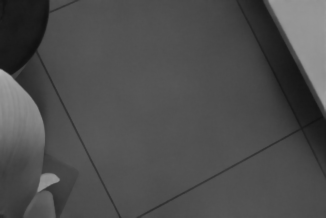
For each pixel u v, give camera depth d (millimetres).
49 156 351
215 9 411
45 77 380
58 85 381
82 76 385
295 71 419
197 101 400
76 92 383
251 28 413
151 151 389
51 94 379
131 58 393
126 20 396
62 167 352
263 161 405
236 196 398
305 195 409
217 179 397
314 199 410
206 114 400
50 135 376
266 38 417
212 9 410
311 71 404
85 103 383
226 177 398
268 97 412
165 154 391
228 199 397
